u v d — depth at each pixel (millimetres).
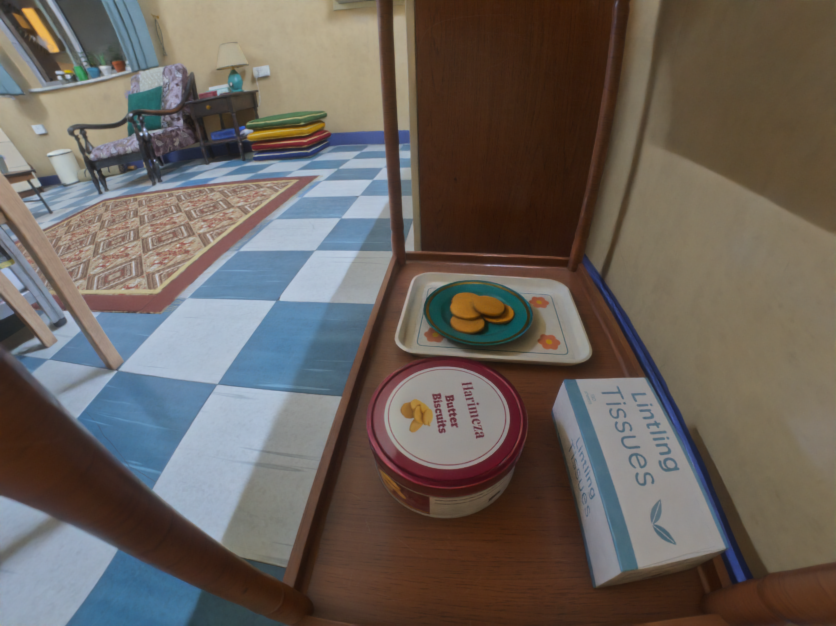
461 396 359
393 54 501
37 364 651
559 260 728
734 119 305
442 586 271
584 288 665
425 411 344
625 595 249
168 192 1893
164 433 529
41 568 332
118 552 358
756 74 263
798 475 222
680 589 243
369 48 2332
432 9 542
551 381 471
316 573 277
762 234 285
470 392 364
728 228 340
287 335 751
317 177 1894
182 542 118
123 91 2487
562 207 773
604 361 501
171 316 814
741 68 280
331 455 359
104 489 85
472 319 561
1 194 399
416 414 341
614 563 231
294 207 1470
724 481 317
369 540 305
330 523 318
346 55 2370
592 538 276
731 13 283
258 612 183
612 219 676
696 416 391
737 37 279
